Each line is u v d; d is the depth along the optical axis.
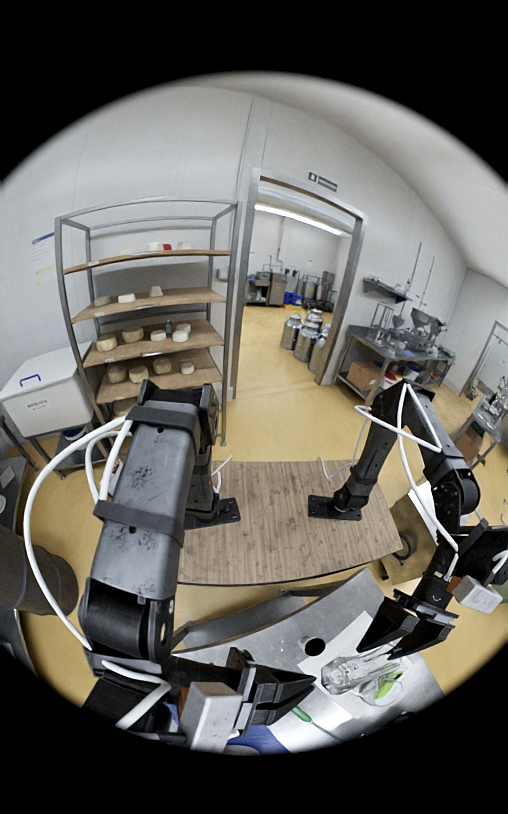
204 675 0.072
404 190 1.012
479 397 4.046
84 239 0.730
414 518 0.794
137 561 0.100
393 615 0.126
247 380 2.599
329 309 7.291
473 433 1.580
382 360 3.034
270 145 0.635
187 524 0.494
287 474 0.673
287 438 1.921
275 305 6.587
